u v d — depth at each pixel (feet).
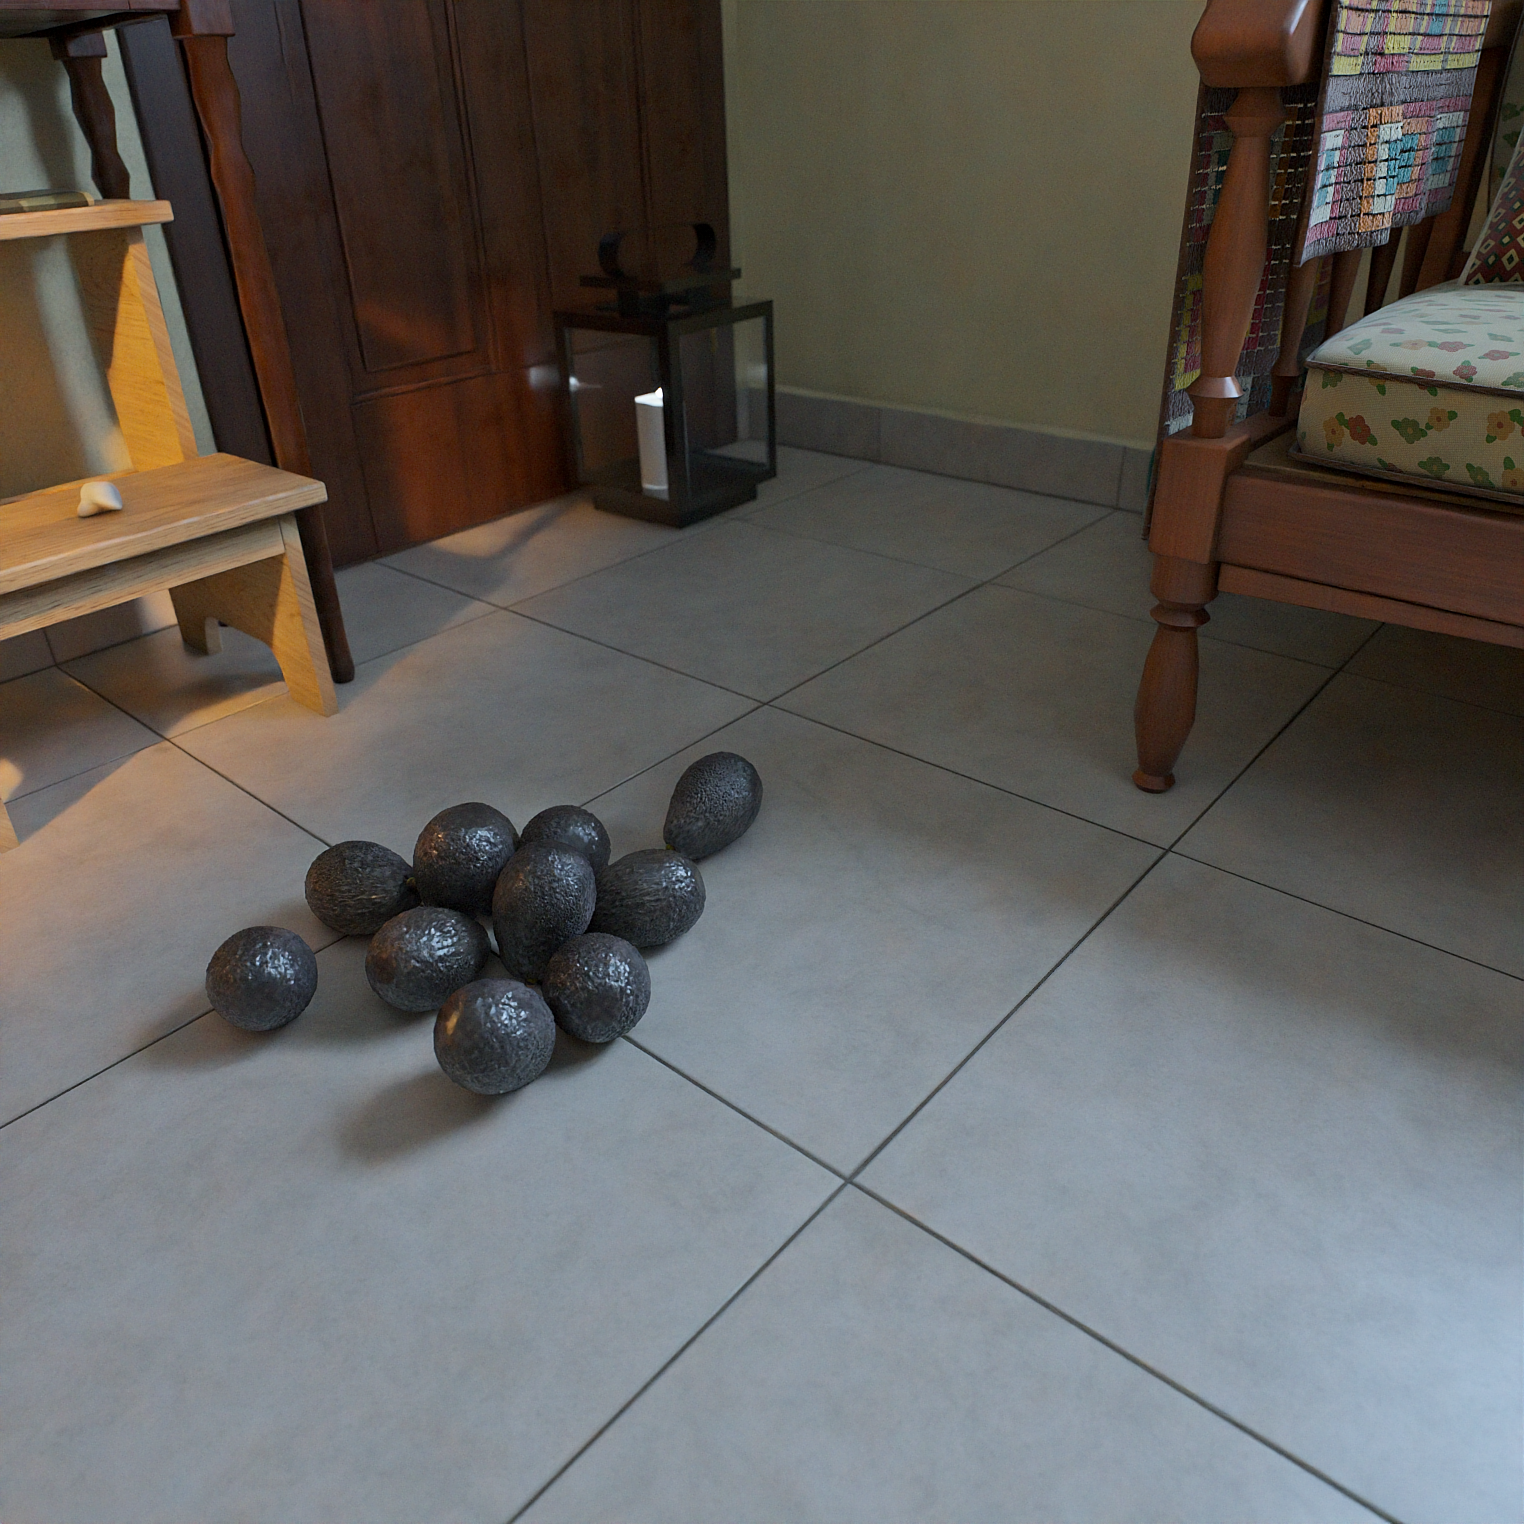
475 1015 2.266
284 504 3.597
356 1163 2.312
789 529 5.658
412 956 2.544
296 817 3.475
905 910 2.982
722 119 6.217
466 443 5.625
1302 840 3.196
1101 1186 2.206
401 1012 2.701
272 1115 2.430
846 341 6.460
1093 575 4.997
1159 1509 1.687
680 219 6.201
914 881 3.091
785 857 3.208
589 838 2.907
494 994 2.304
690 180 6.168
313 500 3.666
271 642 4.093
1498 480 2.559
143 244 3.674
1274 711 3.860
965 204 5.676
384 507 5.393
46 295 4.111
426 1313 2.014
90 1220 2.203
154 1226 2.188
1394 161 2.855
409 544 5.559
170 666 4.478
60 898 3.141
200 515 3.415
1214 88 2.660
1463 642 4.292
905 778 3.558
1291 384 3.245
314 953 2.909
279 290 4.708
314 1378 1.912
